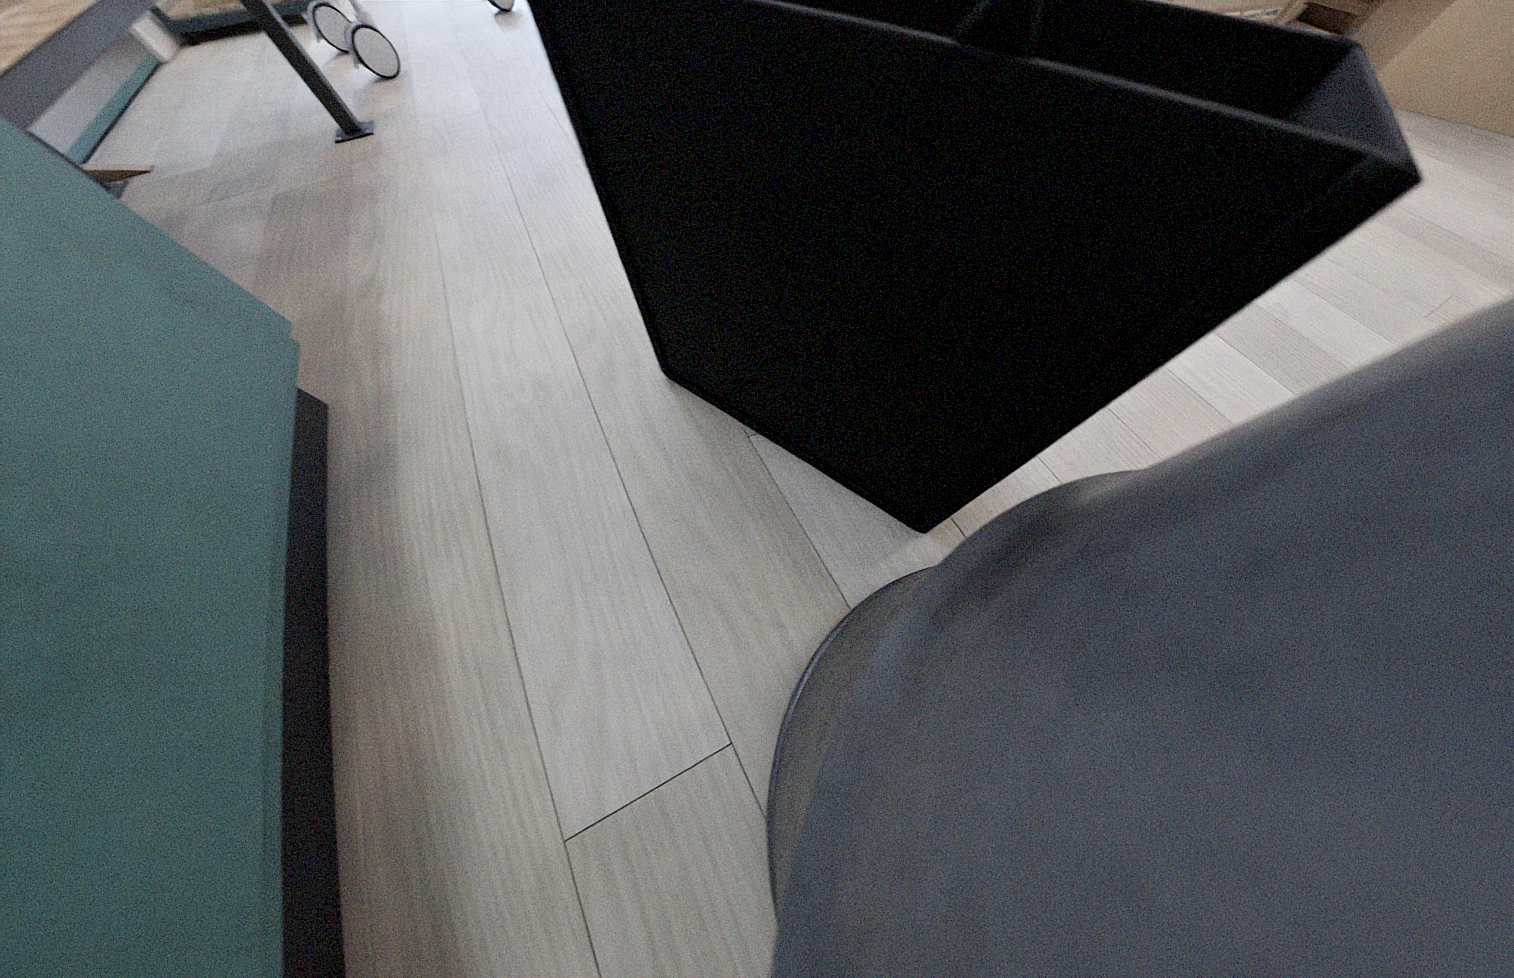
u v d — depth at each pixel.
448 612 0.353
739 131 0.184
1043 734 0.063
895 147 0.151
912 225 0.172
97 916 0.139
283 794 0.257
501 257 0.592
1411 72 0.991
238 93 0.924
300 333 0.516
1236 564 0.051
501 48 1.051
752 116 0.175
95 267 0.231
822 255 0.214
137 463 0.214
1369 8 1.270
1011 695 0.077
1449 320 0.582
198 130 0.825
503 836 0.280
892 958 0.069
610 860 0.276
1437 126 0.989
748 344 0.327
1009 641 0.091
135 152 0.778
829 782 0.127
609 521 0.396
